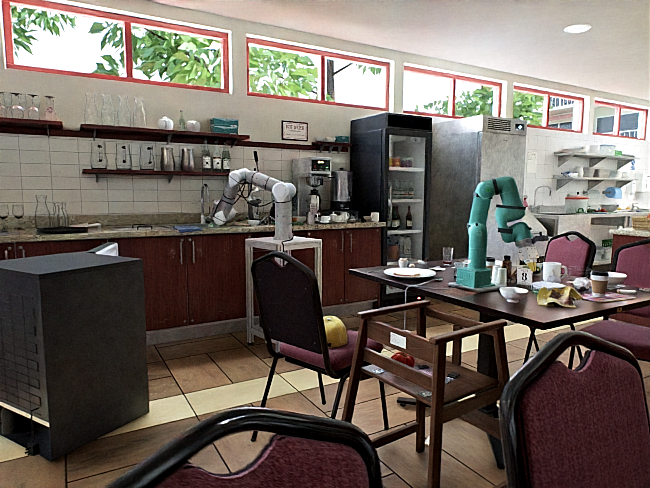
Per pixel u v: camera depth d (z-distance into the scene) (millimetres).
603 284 1920
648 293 2034
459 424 2363
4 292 2048
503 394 745
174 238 3494
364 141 4686
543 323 1570
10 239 2939
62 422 2033
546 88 6510
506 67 5841
